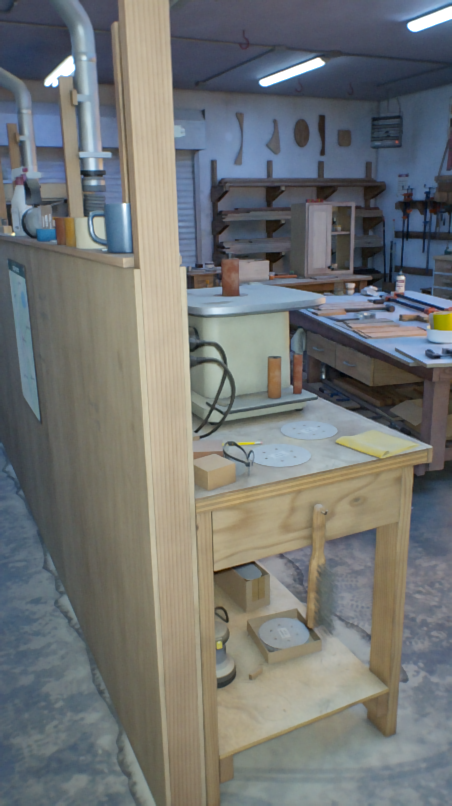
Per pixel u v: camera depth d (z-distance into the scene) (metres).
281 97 8.260
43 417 2.416
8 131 2.728
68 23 1.769
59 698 1.997
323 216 6.758
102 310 1.410
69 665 2.142
